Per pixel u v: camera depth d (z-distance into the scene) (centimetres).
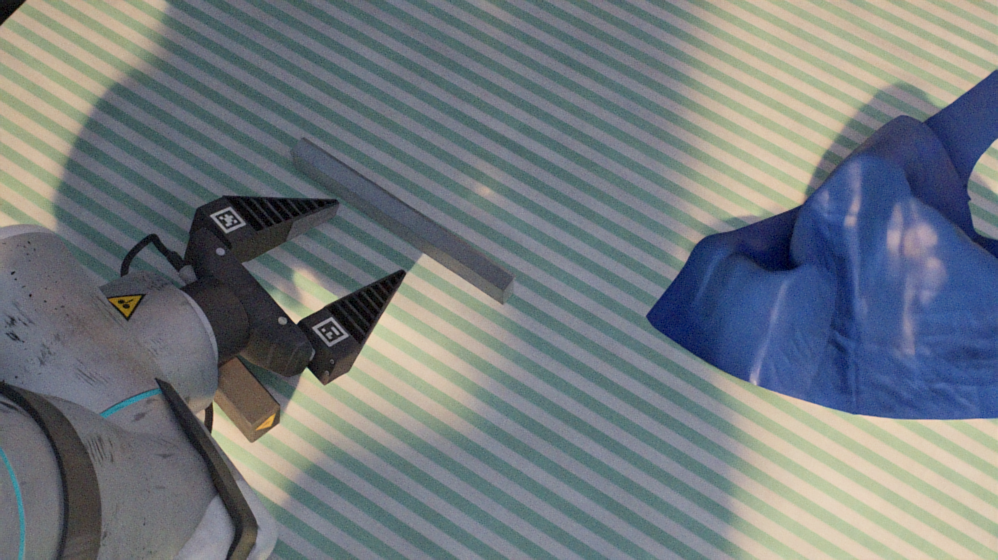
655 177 96.8
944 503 85.8
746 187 96.5
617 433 87.8
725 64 101.5
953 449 87.5
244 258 87.2
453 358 90.2
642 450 87.3
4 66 100.8
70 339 60.2
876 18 103.6
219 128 98.4
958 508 85.7
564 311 91.8
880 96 100.2
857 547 84.5
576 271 93.3
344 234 94.5
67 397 58.8
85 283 63.6
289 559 83.8
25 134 98.1
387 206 92.7
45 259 62.5
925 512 85.5
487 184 96.4
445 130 98.5
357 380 89.4
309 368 84.1
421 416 88.2
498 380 89.5
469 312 91.8
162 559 54.6
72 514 45.8
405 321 91.4
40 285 61.2
